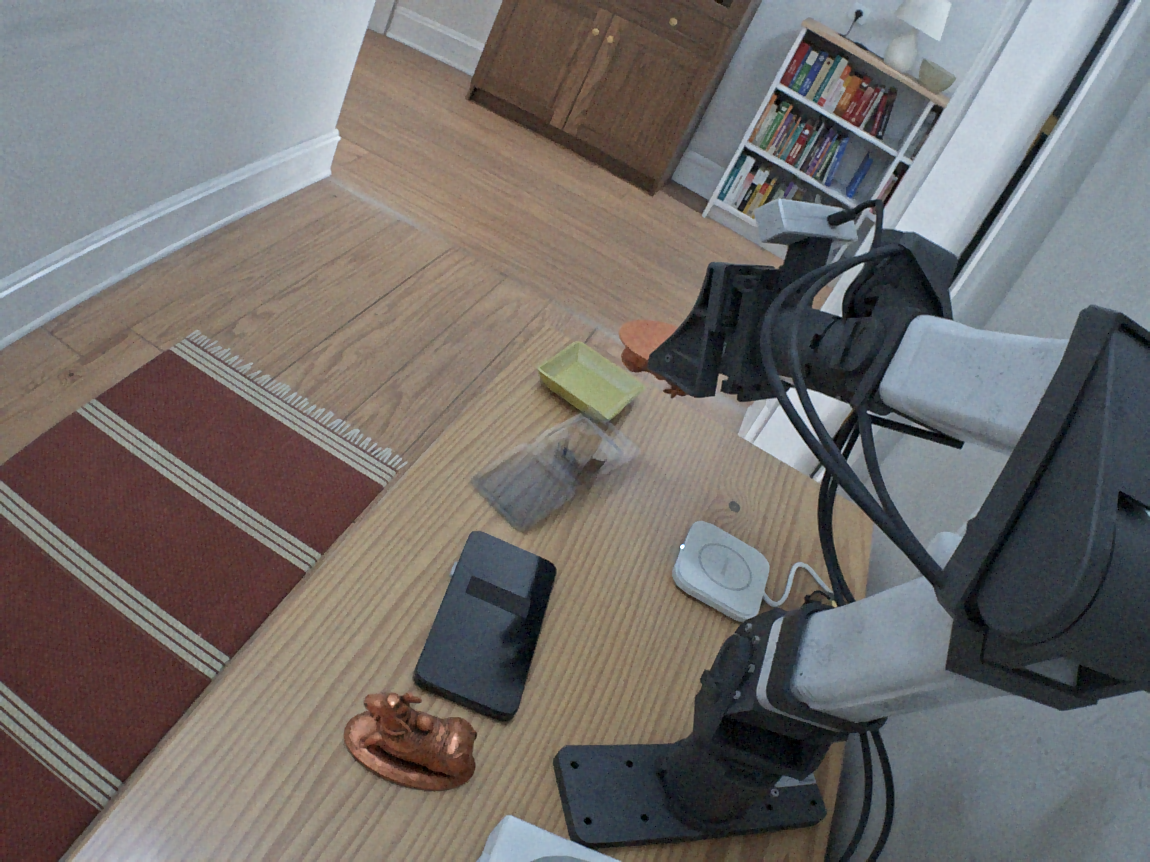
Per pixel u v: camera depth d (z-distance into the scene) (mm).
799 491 898
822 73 3394
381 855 455
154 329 1942
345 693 527
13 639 1243
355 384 2092
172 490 1626
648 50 3447
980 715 534
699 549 750
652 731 599
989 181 1828
